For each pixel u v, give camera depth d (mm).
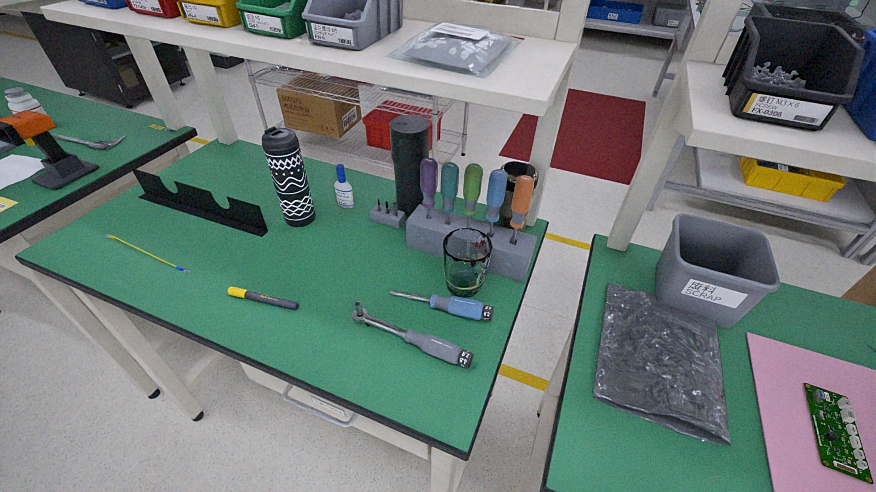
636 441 594
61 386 1469
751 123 466
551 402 1285
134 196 991
